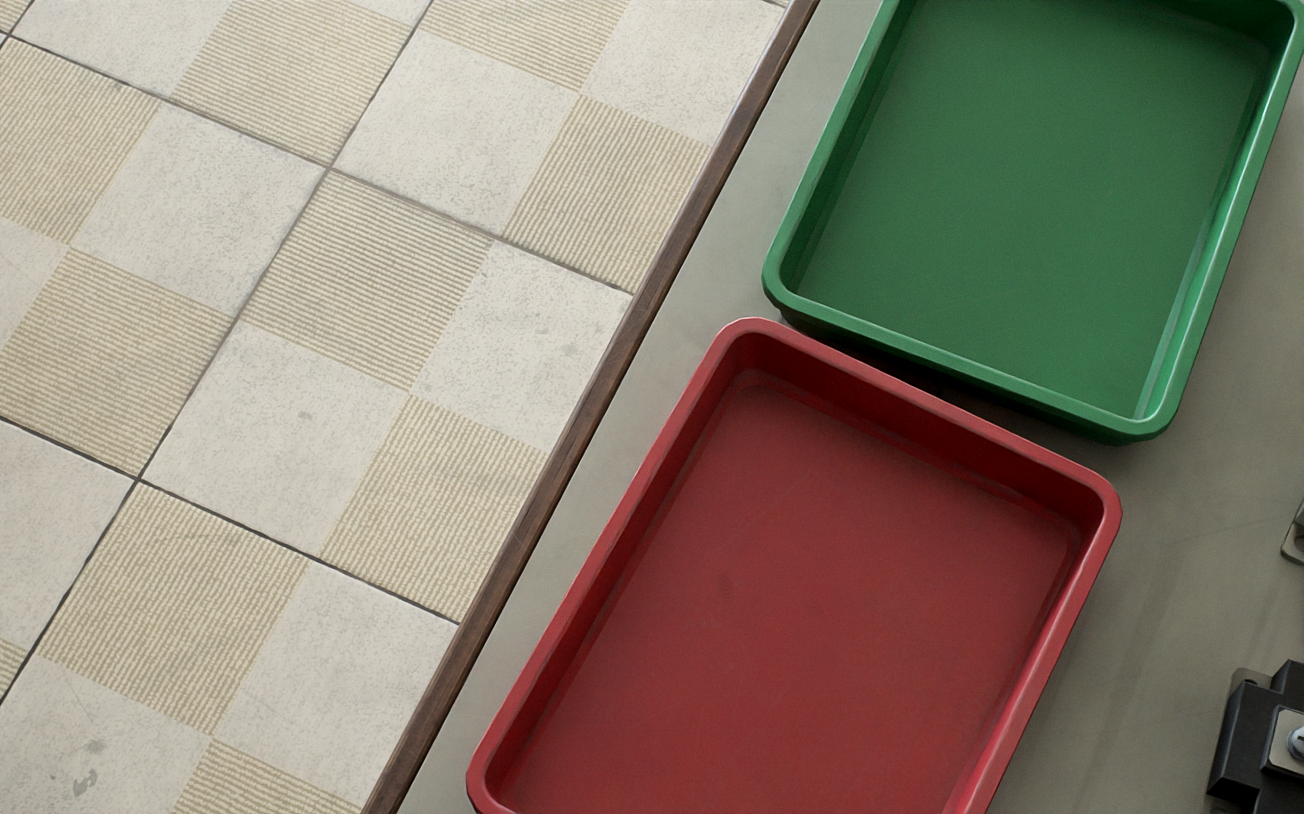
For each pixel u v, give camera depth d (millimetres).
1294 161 852
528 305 1722
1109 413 772
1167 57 869
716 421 798
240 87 1805
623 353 813
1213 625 770
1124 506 789
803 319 791
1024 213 838
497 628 767
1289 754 720
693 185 845
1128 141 852
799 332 818
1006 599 771
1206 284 794
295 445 1669
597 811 737
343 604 1615
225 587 1620
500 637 765
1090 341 815
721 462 792
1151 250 831
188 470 1659
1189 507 789
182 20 1833
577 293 1728
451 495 1653
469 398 1688
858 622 767
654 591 771
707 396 781
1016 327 817
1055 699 758
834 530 781
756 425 798
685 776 742
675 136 1790
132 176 1768
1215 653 766
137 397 1685
